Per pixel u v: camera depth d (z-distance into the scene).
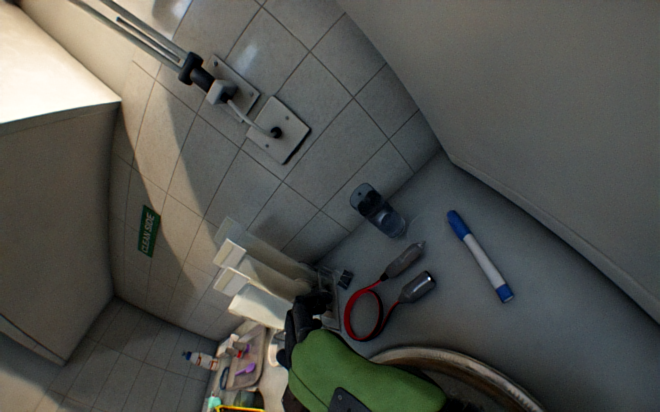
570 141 0.061
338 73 0.253
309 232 0.407
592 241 0.076
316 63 0.241
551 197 0.100
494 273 0.152
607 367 0.051
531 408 0.071
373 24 0.145
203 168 0.297
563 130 0.062
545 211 0.119
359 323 0.260
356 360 0.093
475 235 0.202
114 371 0.332
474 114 0.131
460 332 0.155
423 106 0.212
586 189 0.065
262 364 0.368
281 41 0.218
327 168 0.334
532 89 0.066
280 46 0.221
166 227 0.350
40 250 0.132
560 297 0.101
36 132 0.086
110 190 0.276
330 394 0.082
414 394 0.068
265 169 0.318
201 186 0.315
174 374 0.486
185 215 0.342
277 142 0.288
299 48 0.227
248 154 0.299
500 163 0.144
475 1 0.056
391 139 0.319
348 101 0.277
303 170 0.330
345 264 0.372
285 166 0.321
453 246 0.219
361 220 0.408
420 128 0.313
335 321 0.294
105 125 0.195
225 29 0.194
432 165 0.335
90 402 0.219
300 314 0.134
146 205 0.313
